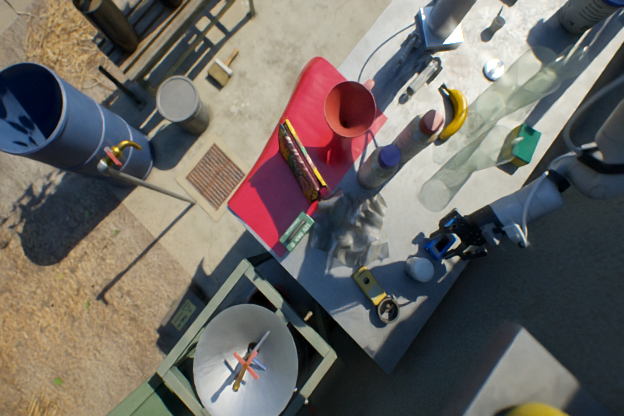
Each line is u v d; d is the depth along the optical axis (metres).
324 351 0.676
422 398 0.600
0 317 1.487
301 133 0.699
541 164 0.802
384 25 0.731
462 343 0.605
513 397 0.298
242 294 1.384
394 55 0.722
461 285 0.748
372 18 1.664
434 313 0.770
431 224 0.678
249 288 1.387
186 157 1.577
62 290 1.501
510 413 0.283
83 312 1.489
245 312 0.689
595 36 0.728
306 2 1.674
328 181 0.687
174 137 1.589
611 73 0.802
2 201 1.551
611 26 0.731
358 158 0.694
